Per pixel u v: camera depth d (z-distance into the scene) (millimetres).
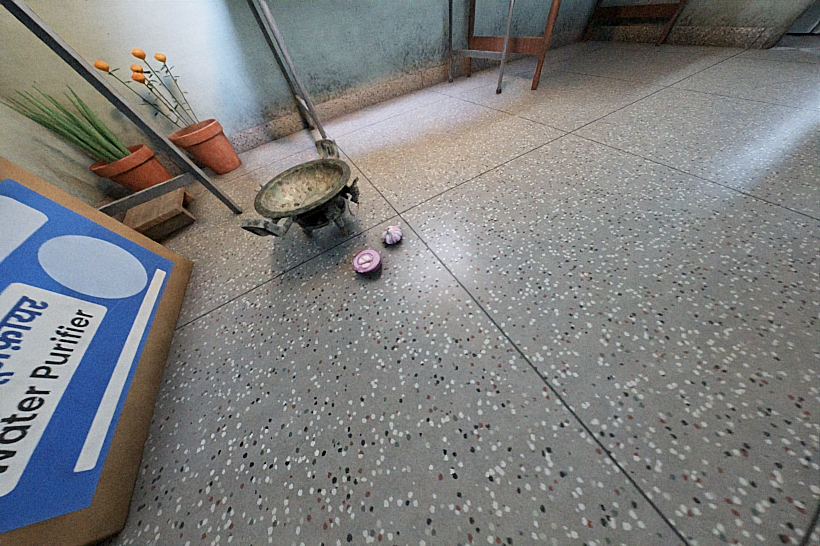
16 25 638
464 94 1300
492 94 1236
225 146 996
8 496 225
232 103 1057
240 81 1018
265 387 395
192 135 870
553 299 427
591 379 335
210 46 893
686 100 900
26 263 320
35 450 256
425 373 377
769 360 313
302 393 381
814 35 1299
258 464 324
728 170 589
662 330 363
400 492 286
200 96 980
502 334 400
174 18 796
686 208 522
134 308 441
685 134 732
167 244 741
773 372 303
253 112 1126
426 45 1334
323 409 361
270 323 480
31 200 357
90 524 268
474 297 454
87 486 280
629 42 1694
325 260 577
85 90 794
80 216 418
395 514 273
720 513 233
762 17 1182
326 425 346
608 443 286
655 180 601
